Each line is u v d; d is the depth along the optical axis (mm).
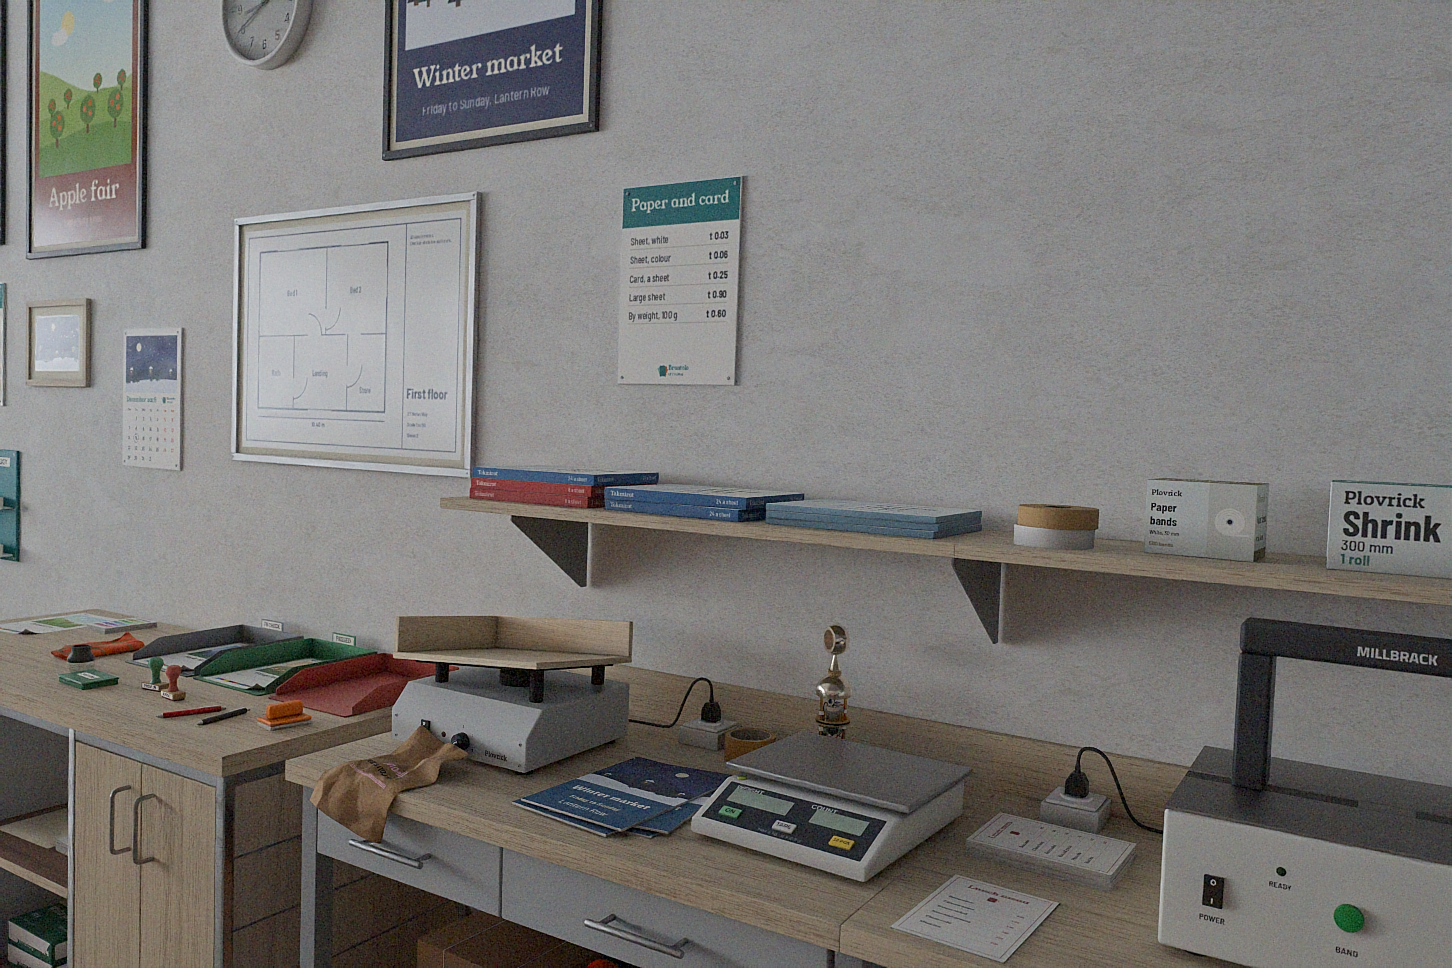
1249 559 1559
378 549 2801
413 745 1989
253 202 3037
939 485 2006
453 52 2612
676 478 2312
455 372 2631
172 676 2425
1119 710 1847
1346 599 1668
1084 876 1540
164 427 3269
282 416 2977
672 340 2299
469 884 1779
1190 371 1777
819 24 2113
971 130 1960
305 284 2914
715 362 2244
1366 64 1639
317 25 2880
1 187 3730
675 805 1764
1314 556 1672
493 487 2226
